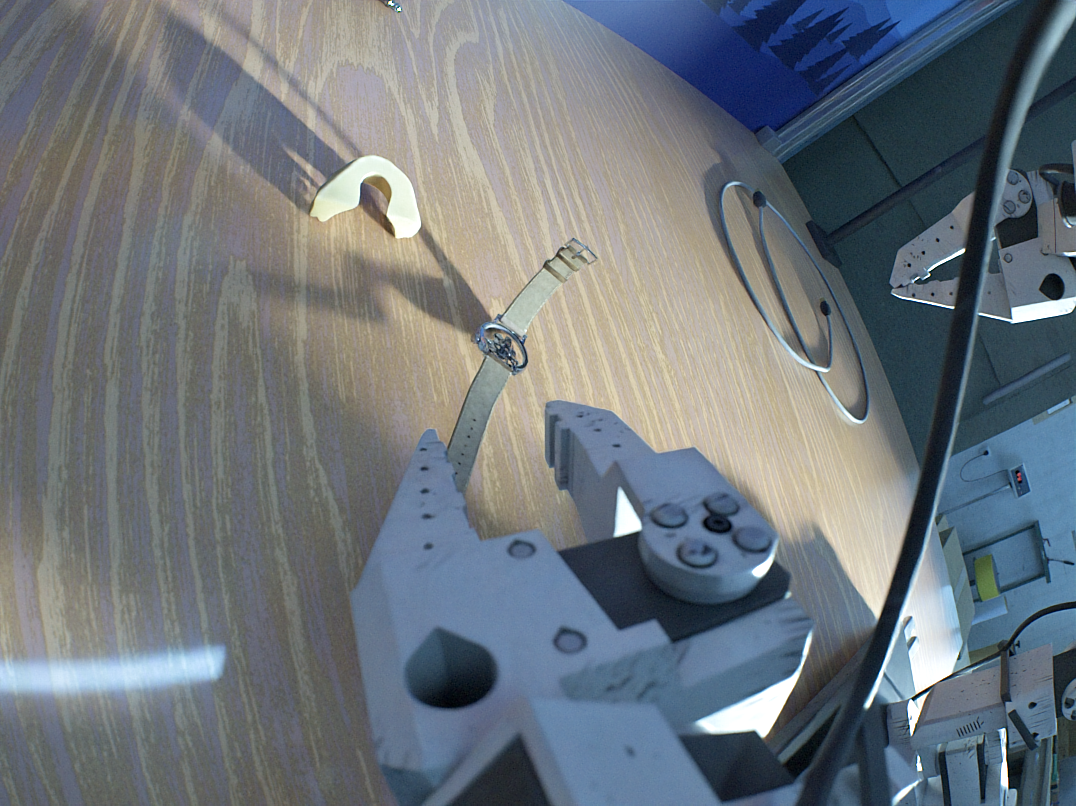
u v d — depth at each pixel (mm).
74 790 77
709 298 380
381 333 196
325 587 148
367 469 172
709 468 102
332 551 154
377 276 205
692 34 579
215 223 168
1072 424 2846
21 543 95
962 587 1763
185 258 156
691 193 452
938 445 58
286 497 151
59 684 88
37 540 99
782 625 77
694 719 67
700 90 677
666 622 78
